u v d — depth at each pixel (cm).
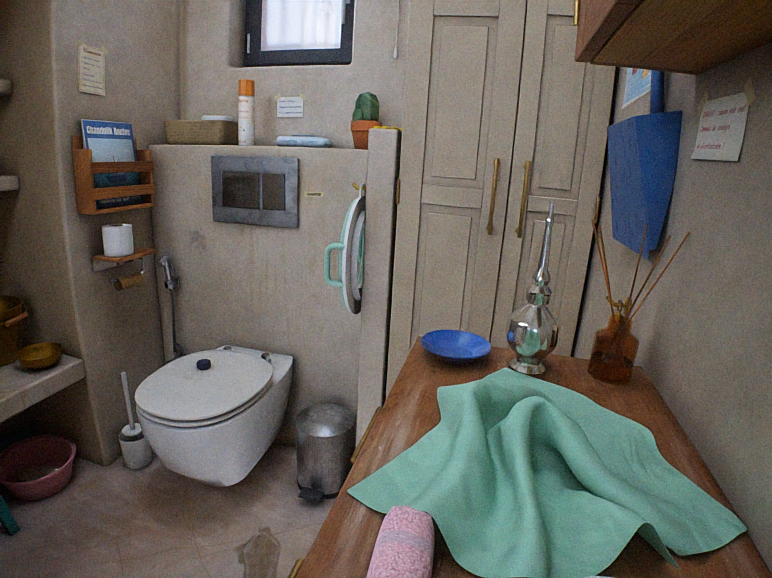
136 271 156.1
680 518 33.1
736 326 40.0
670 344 55.5
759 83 37.9
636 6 35.1
